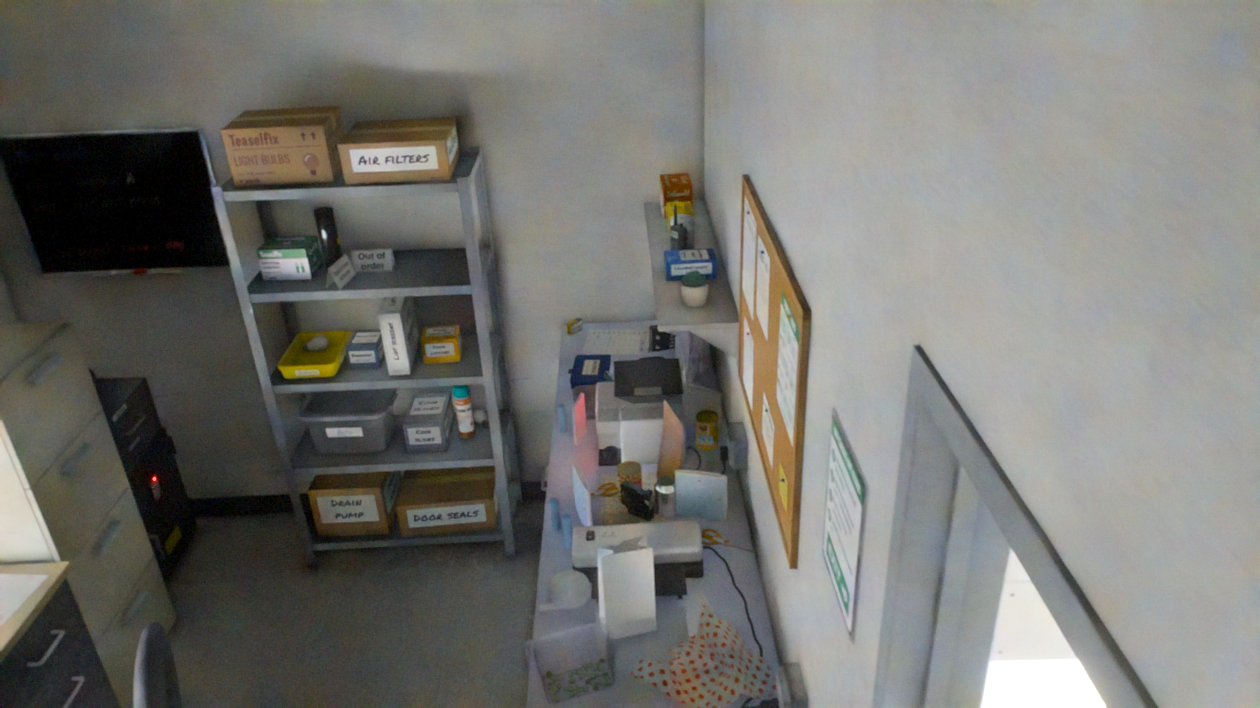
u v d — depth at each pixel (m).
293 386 3.561
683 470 2.666
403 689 3.362
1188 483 0.564
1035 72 0.745
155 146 3.515
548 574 2.525
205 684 3.417
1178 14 0.553
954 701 1.278
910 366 1.076
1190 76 0.544
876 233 1.223
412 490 3.951
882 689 1.274
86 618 3.072
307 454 3.826
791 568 1.936
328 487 3.857
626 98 3.478
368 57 3.386
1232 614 0.528
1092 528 0.686
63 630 2.825
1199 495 0.554
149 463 3.796
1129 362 0.625
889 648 1.230
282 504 4.293
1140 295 0.608
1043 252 0.745
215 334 3.886
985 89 0.847
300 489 4.263
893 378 1.175
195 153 3.531
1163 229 0.579
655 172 3.612
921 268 1.047
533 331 3.920
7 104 3.428
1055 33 0.708
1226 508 0.529
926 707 1.262
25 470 2.798
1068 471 0.720
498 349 3.776
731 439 2.668
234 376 3.980
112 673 3.207
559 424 3.136
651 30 3.369
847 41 1.334
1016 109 0.783
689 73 3.443
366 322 3.879
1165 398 0.585
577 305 3.869
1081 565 0.705
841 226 1.413
